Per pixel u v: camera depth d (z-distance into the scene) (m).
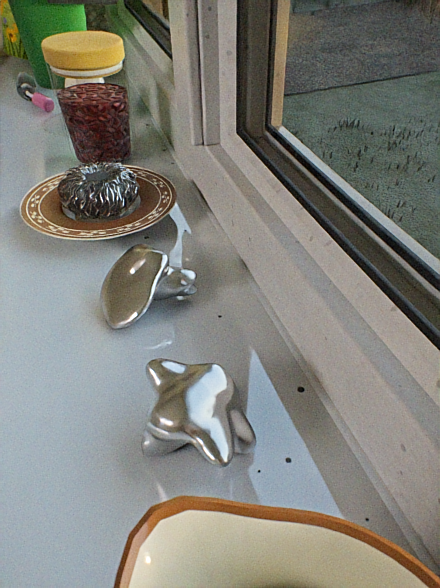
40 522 0.255
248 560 0.127
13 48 0.867
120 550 0.243
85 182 0.445
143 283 0.354
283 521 0.119
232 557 0.126
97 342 0.353
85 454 0.283
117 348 0.348
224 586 0.129
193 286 0.380
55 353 0.345
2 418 0.304
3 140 0.633
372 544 0.114
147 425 0.255
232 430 0.257
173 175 0.557
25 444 0.290
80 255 0.437
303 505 0.258
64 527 0.252
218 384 0.260
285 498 0.261
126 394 0.316
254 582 0.132
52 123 0.677
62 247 0.447
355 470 0.273
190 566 0.123
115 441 0.289
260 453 0.281
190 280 0.369
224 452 0.239
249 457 0.279
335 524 0.117
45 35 0.730
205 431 0.245
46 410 0.308
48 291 0.399
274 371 0.328
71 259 0.433
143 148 0.614
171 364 0.269
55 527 0.253
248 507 0.120
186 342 0.351
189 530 0.122
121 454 0.283
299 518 0.118
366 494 0.263
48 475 0.274
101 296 0.374
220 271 0.416
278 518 0.119
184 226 0.473
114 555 0.242
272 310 0.376
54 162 0.584
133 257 0.366
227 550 0.125
